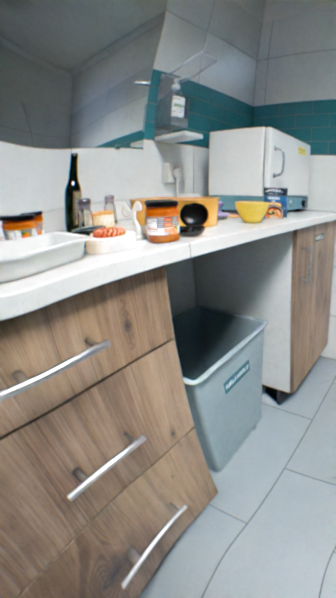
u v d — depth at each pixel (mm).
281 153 1095
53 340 266
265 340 1199
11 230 337
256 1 1162
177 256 477
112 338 378
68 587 294
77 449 278
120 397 389
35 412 231
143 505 389
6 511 227
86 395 317
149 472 431
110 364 373
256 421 1141
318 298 1375
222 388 831
